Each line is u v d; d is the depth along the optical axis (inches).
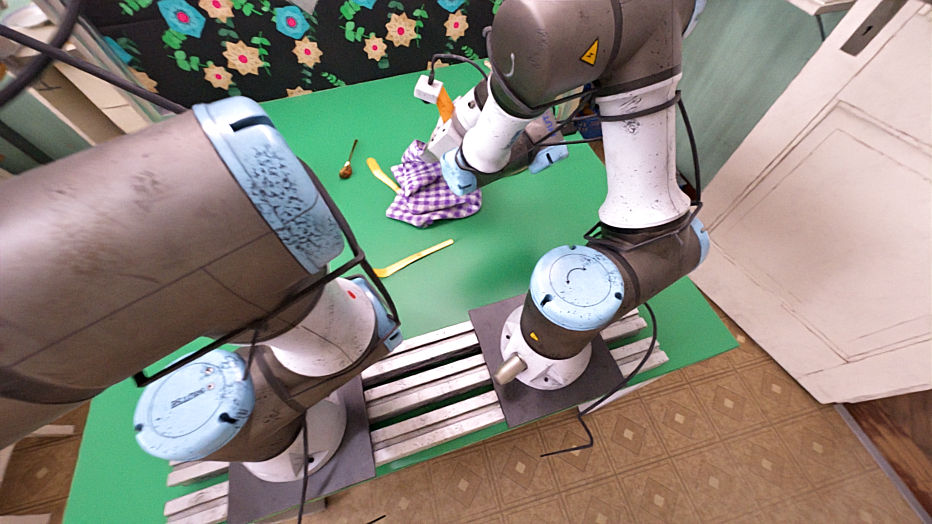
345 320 10.20
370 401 19.04
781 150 38.89
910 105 29.36
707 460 44.95
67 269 3.78
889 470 43.87
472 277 24.57
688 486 43.52
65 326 3.89
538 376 18.05
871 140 32.69
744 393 49.13
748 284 49.54
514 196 28.47
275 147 4.53
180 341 4.97
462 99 20.82
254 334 5.82
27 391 4.02
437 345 20.68
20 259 3.65
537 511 42.55
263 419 11.94
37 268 3.69
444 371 19.60
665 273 14.27
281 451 14.48
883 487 43.05
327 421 16.51
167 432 10.58
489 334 20.44
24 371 3.87
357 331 11.40
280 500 16.39
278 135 4.66
